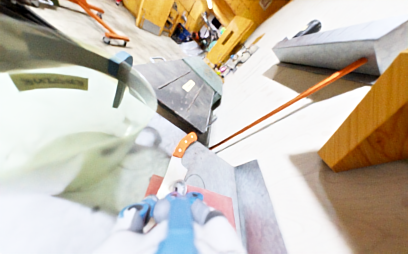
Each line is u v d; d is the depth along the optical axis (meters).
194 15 5.677
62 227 0.112
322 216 0.187
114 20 2.079
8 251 0.088
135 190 0.173
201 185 0.265
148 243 0.052
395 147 0.147
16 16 0.667
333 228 0.171
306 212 0.204
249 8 2.751
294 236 0.197
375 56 0.215
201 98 0.589
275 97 0.488
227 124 0.696
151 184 0.191
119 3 2.789
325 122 0.272
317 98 0.328
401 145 0.144
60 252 0.104
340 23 0.453
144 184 0.186
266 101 0.522
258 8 2.725
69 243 0.110
